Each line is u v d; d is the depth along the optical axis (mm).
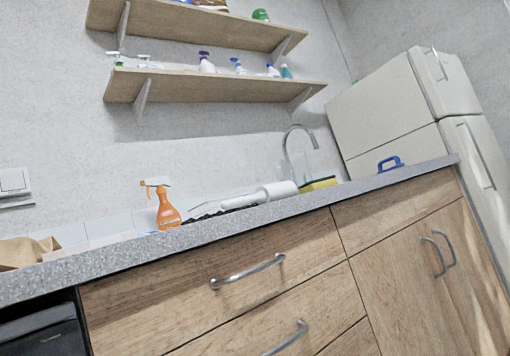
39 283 387
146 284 496
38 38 1091
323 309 690
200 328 524
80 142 1067
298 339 629
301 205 694
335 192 776
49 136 1016
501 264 1298
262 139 1572
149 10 1205
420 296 919
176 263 535
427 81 1412
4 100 973
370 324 765
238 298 581
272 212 640
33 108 1014
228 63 1600
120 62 1164
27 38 1070
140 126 1207
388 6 2240
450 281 1046
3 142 938
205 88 1290
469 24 1887
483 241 1305
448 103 1416
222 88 1338
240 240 623
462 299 1056
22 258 462
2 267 448
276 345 596
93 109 1128
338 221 809
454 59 1696
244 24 1471
